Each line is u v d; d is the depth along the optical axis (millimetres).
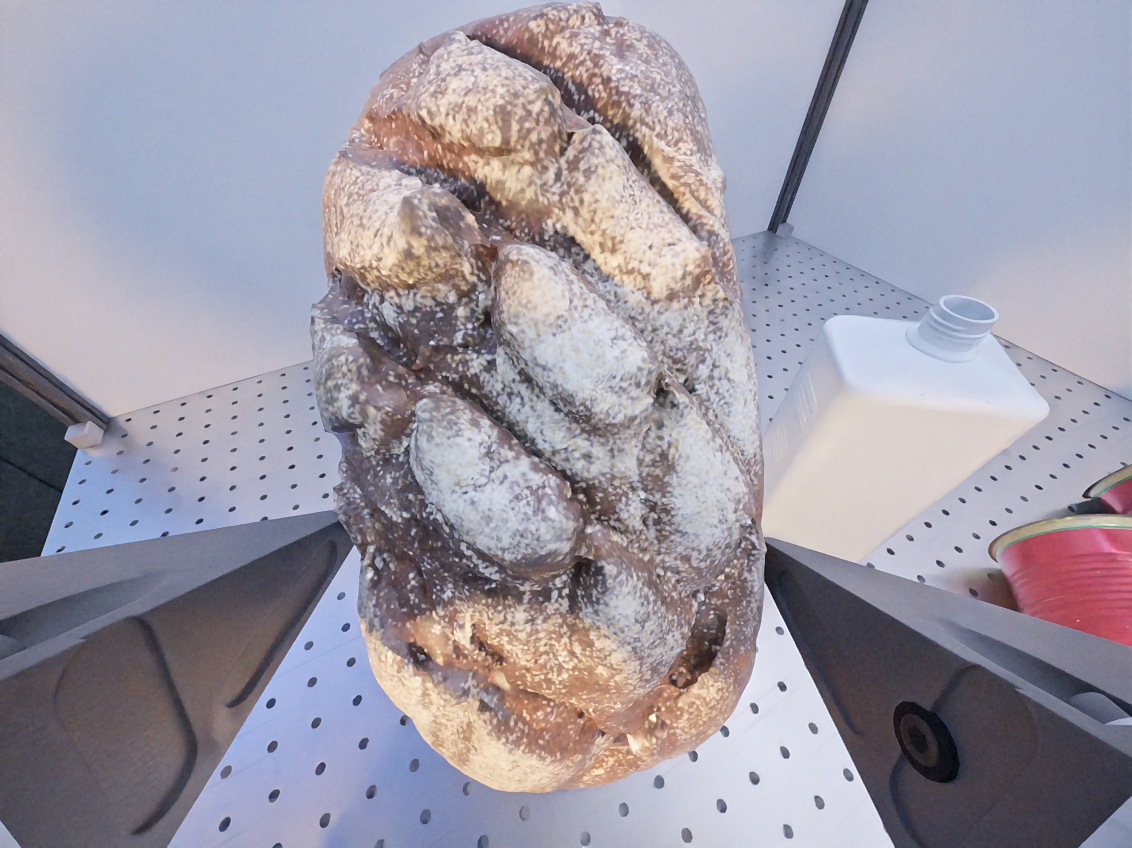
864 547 298
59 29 271
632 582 67
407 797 235
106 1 272
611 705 75
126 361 409
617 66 70
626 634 67
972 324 188
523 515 61
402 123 71
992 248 495
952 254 531
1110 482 325
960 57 461
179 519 355
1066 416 428
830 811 230
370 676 275
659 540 73
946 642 52
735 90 528
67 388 397
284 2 308
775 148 621
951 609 63
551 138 64
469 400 72
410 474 73
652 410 71
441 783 239
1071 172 422
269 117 344
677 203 75
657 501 71
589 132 63
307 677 275
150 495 371
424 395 68
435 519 70
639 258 68
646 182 68
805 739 251
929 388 197
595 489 70
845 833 224
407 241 59
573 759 77
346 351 64
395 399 69
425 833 225
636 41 72
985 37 440
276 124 349
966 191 497
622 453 69
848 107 573
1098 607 236
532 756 74
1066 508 356
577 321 62
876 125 552
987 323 187
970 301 200
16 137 291
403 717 263
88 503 366
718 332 74
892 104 529
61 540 342
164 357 422
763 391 456
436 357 70
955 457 218
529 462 65
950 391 196
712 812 230
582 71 70
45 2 262
